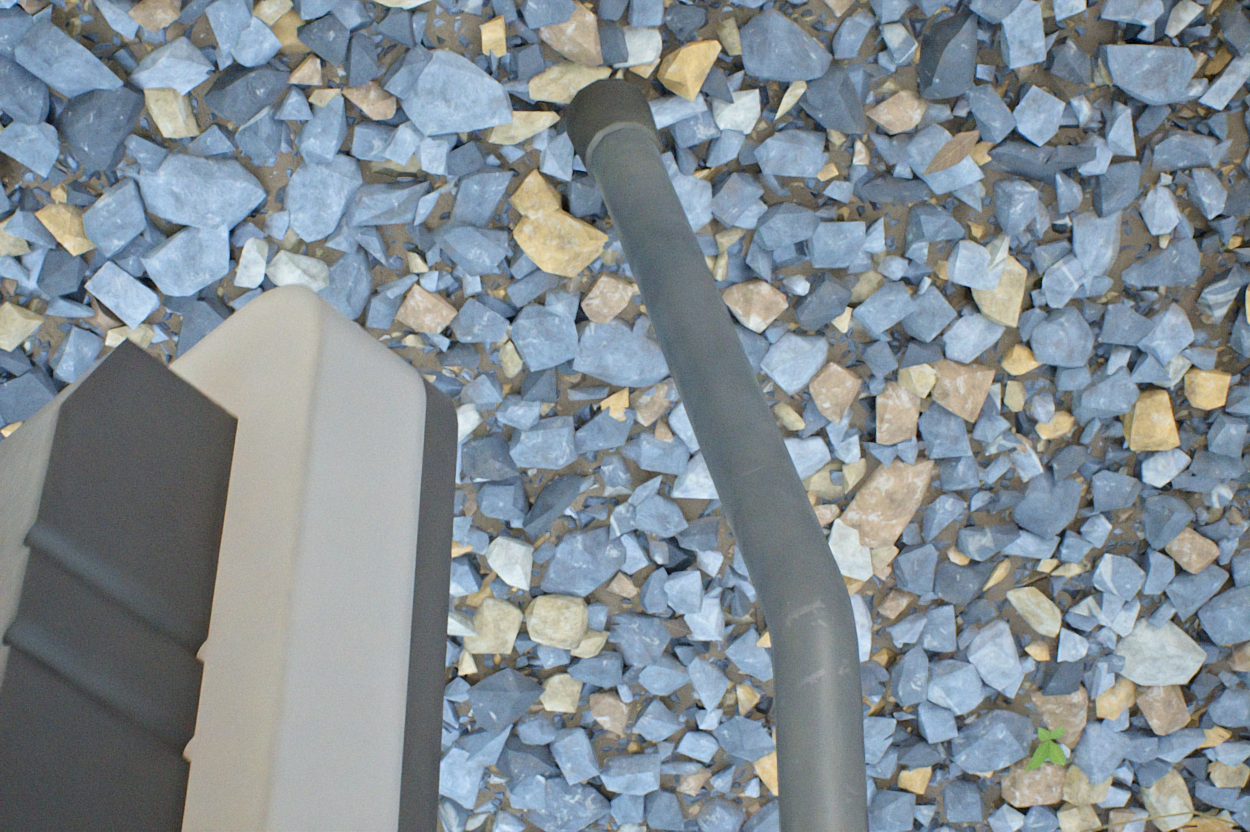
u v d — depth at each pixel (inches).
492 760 48.15
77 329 42.39
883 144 43.24
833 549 47.03
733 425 34.11
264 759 3.26
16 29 39.57
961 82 42.63
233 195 41.40
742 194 43.08
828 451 46.24
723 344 35.61
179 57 40.18
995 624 48.90
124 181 41.35
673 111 42.10
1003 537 47.54
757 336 44.58
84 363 42.63
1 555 3.42
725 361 35.23
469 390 44.42
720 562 47.03
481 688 47.21
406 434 3.83
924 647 48.80
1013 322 45.12
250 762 3.28
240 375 3.91
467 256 42.71
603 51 41.38
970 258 44.49
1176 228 45.17
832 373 45.27
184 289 41.91
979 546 47.56
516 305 43.55
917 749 49.63
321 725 3.35
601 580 46.36
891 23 42.28
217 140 41.21
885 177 43.59
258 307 3.99
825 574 31.63
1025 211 44.12
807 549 31.95
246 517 3.65
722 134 42.55
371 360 3.86
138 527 3.54
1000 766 49.99
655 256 37.54
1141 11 42.48
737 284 44.28
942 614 48.33
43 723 3.22
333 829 3.26
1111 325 45.66
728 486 33.45
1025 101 43.08
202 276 41.84
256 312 3.99
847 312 44.82
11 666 3.23
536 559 46.23
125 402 3.66
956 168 43.37
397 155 41.61
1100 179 44.31
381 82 41.12
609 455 45.59
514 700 47.17
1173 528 48.13
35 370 42.61
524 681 47.24
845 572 47.26
